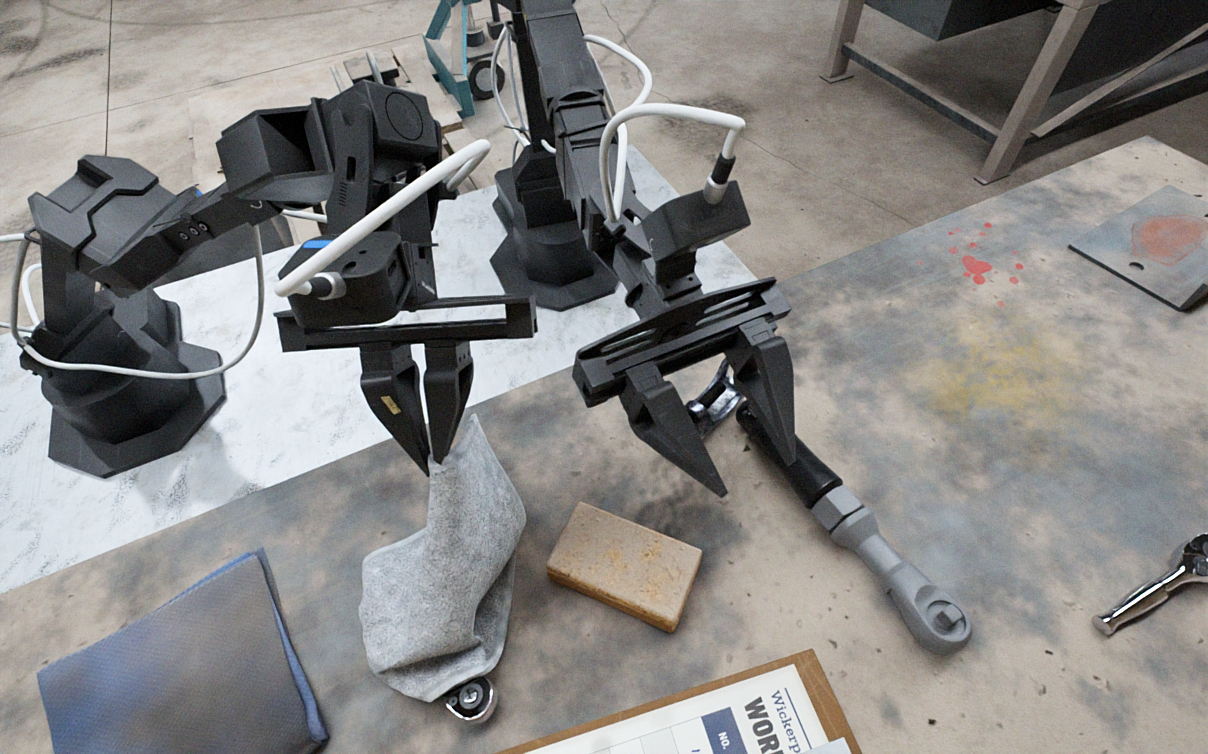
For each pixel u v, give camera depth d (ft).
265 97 8.422
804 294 2.249
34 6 12.084
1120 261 2.258
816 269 2.326
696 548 1.583
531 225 2.787
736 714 1.420
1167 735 1.369
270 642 1.553
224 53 10.429
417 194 0.796
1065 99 8.400
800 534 1.692
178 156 8.518
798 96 8.757
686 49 9.776
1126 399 1.912
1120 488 1.732
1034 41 9.431
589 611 1.590
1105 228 2.371
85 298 2.047
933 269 2.298
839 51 8.695
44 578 1.711
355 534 1.750
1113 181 2.569
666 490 1.791
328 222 1.170
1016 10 7.794
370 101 1.074
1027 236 2.386
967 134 7.996
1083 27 6.037
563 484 1.818
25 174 8.412
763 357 1.260
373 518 1.778
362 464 1.891
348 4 11.460
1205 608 1.528
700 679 1.481
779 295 1.359
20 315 6.700
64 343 2.114
